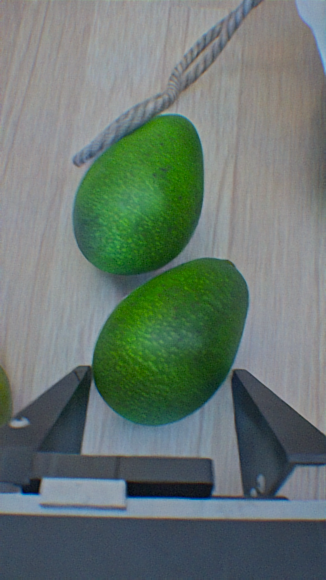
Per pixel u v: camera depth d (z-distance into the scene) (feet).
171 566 0.338
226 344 0.654
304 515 0.367
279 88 0.932
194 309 0.637
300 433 0.453
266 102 0.927
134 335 0.622
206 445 0.796
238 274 0.731
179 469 0.377
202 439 0.798
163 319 0.622
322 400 0.797
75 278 0.878
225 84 0.943
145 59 0.970
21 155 0.943
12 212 0.917
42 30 1.007
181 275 0.686
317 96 0.922
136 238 0.677
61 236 0.898
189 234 0.739
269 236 0.867
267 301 0.841
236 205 0.885
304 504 0.374
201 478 0.372
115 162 0.687
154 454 0.799
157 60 0.967
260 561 0.341
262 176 0.894
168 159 0.693
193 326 0.625
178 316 0.626
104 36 0.991
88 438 0.813
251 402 0.569
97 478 0.370
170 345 0.611
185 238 0.732
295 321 0.830
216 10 0.984
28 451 0.400
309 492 0.767
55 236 0.899
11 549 0.343
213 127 0.924
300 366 0.812
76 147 0.937
